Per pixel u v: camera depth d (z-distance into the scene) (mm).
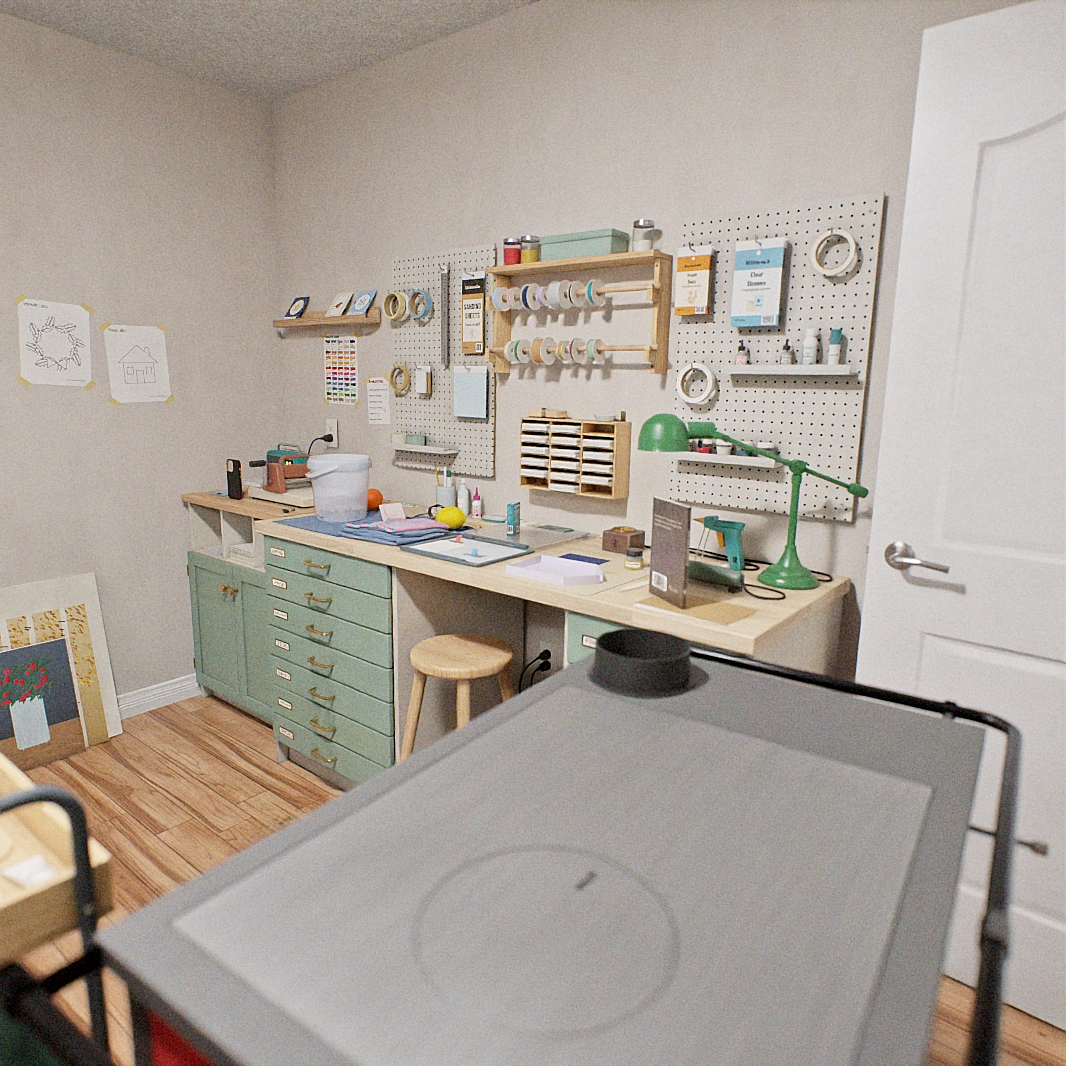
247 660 2814
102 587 2789
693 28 1922
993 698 1558
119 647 2867
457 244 2527
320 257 2992
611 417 2169
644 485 2197
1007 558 1507
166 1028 598
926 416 1570
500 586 1771
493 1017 542
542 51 2215
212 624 2948
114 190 2646
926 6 1600
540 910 653
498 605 2417
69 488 2658
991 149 1442
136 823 2225
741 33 1849
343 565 2168
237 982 569
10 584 2554
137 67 2652
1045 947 1554
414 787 847
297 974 577
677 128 1986
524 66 2262
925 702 1112
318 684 2333
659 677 1106
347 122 2786
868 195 1698
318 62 2655
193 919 634
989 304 1473
